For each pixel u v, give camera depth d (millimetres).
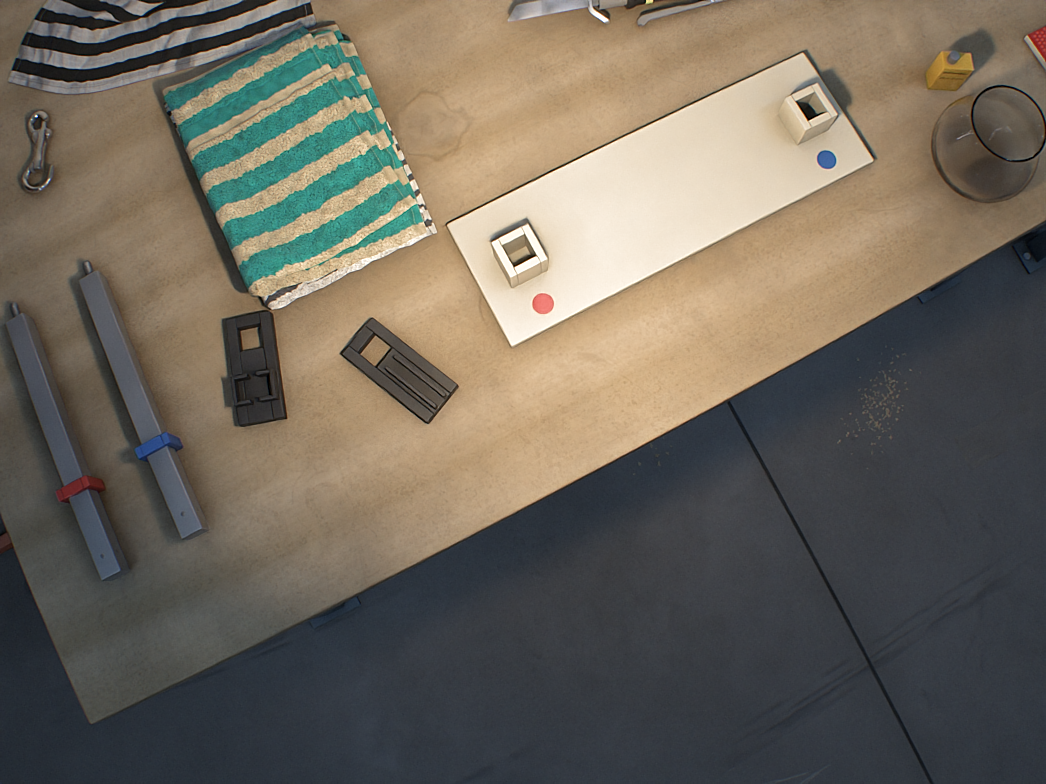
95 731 1591
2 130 891
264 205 833
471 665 1608
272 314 845
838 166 856
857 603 1614
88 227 869
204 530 797
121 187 875
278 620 799
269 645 1618
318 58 860
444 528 812
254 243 815
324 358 841
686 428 1677
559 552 1641
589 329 841
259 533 813
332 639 1619
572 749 1578
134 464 826
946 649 1595
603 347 838
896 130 872
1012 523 1633
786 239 854
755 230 856
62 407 827
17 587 1641
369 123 851
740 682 1594
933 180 862
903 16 895
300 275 824
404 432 827
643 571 1633
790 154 858
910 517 1640
